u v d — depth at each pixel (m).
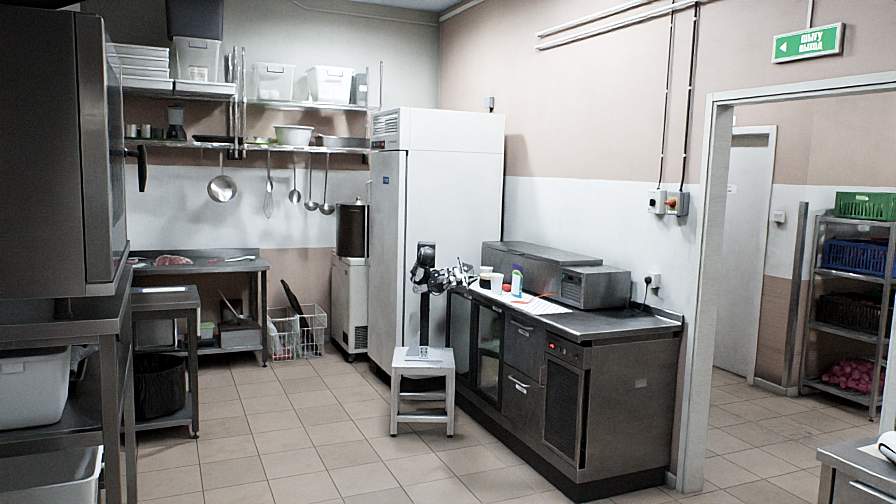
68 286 1.714
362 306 5.595
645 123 3.709
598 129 4.107
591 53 4.153
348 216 5.535
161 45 5.393
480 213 4.963
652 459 3.529
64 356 1.877
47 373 1.814
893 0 2.445
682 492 3.514
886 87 2.475
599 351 3.282
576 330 3.258
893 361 2.468
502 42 5.219
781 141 5.098
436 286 3.997
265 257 5.967
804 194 4.927
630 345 3.360
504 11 5.176
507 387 3.977
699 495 3.495
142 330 5.232
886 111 5.180
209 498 3.312
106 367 1.804
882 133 5.195
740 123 5.453
